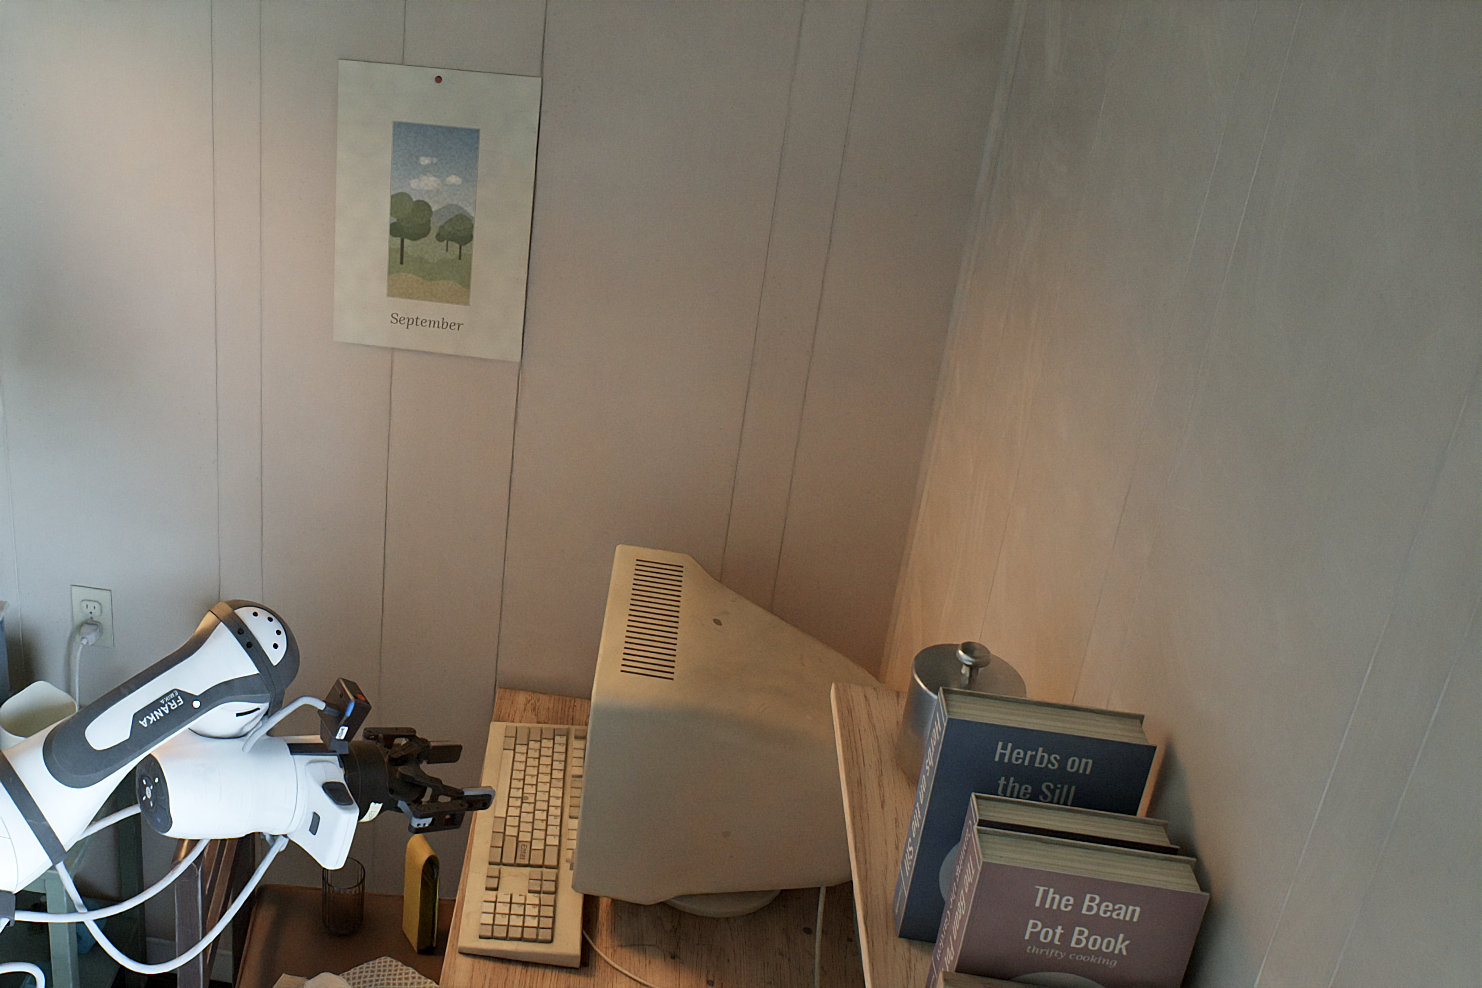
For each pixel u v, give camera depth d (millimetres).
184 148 2145
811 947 1941
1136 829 1092
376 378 2239
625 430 2207
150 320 2263
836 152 1996
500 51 2016
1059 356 1566
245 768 1376
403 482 2302
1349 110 972
